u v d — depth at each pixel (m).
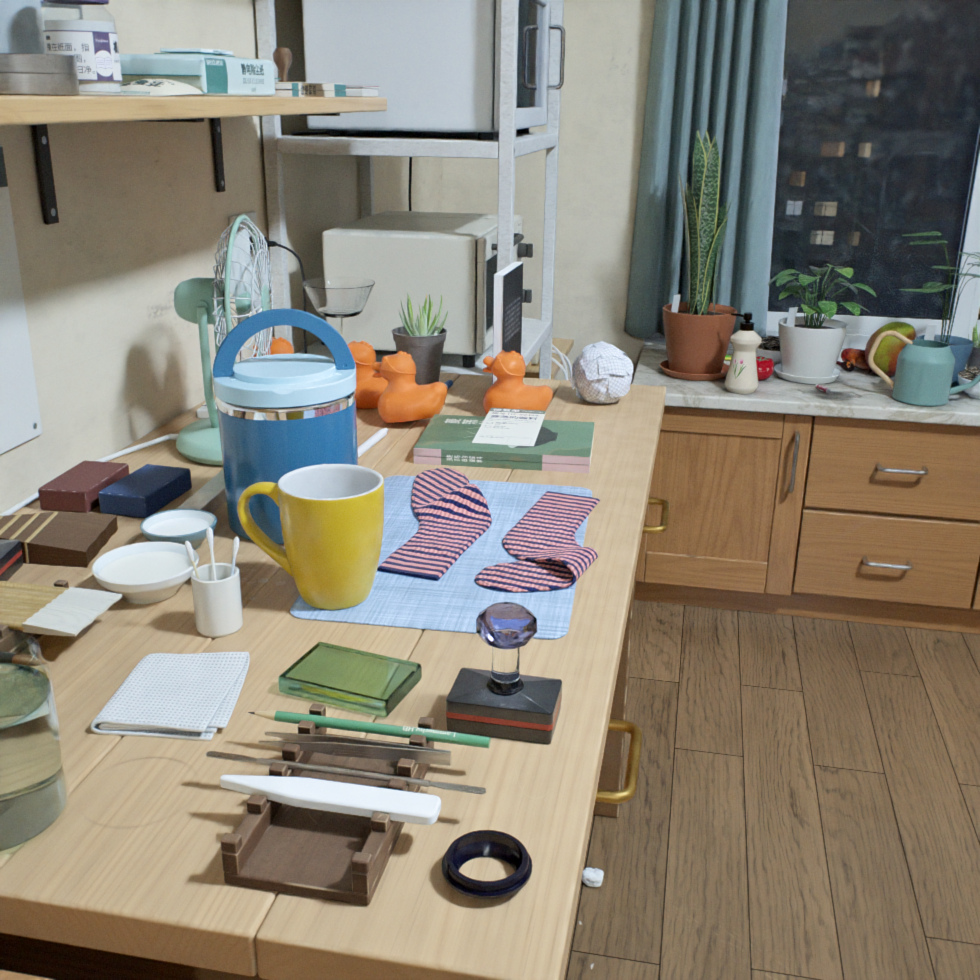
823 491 2.389
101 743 0.720
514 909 0.578
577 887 0.613
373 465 1.266
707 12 2.445
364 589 0.907
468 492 1.104
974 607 2.411
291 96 1.291
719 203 2.646
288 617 0.896
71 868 0.604
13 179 1.076
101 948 0.583
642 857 1.738
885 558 2.413
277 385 0.993
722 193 2.634
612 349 1.508
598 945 1.557
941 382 2.266
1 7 0.901
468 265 1.690
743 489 2.429
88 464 1.179
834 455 2.356
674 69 2.531
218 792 0.671
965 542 2.364
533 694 0.733
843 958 1.539
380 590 0.943
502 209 1.610
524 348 1.907
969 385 2.287
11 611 0.837
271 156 1.653
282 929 0.562
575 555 0.981
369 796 0.621
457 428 1.342
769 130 2.515
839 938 1.576
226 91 1.135
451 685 0.796
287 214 1.783
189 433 1.288
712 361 2.457
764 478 2.411
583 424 1.366
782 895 1.659
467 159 2.760
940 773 1.966
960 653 2.395
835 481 2.376
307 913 0.573
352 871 0.573
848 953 1.548
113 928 0.576
